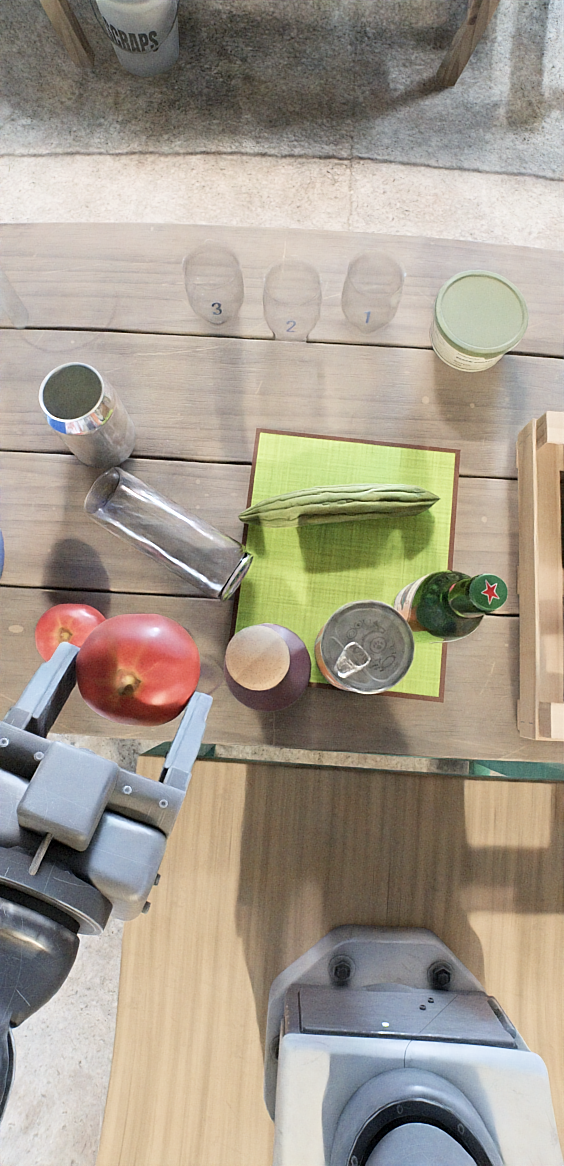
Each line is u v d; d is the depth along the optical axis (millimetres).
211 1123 627
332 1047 486
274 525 626
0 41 1668
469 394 677
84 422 556
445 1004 559
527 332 691
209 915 665
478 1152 452
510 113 1633
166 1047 639
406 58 1665
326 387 679
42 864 260
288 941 660
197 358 685
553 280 703
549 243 1556
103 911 273
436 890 670
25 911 253
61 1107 1206
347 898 669
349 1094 478
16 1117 1205
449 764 1328
